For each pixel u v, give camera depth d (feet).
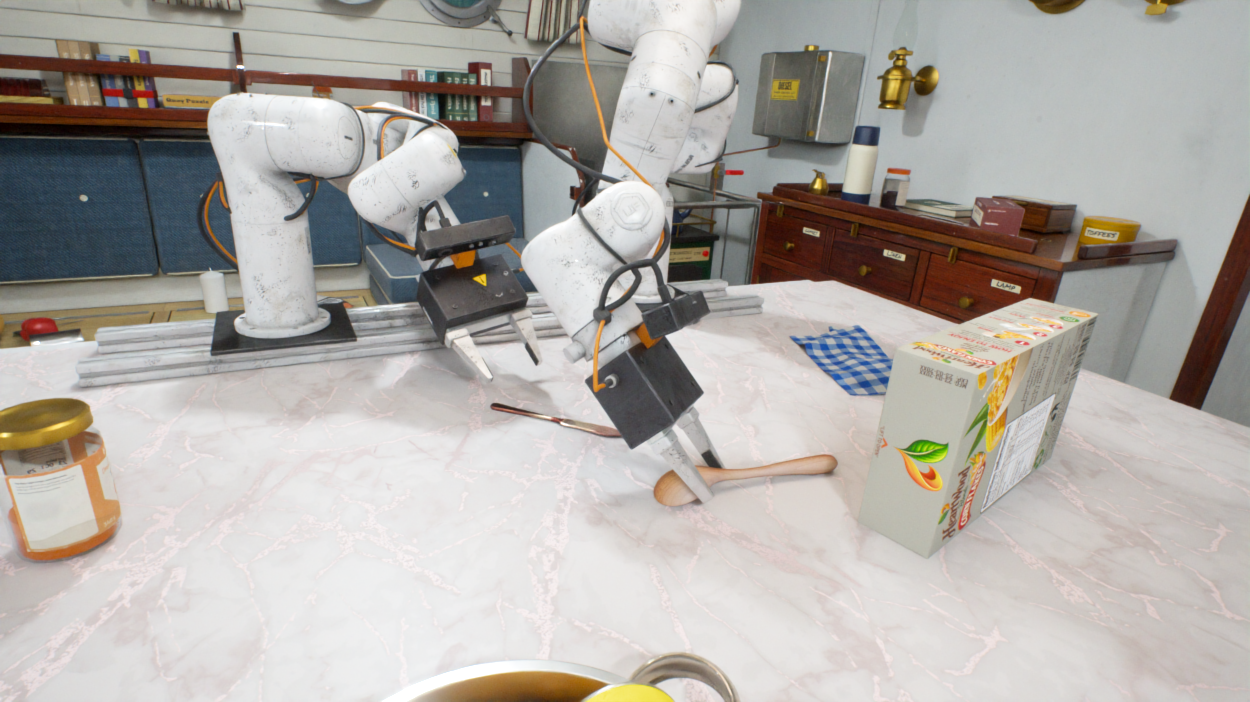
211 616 1.611
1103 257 4.807
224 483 2.136
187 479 2.145
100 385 2.730
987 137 6.504
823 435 2.696
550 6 8.373
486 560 1.861
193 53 7.165
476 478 2.249
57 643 1.509
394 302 7.024
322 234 8.053
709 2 2.414
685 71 2.328
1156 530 2.195
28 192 6.721
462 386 2.935
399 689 1.447
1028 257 4.777
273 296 2.994
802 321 4.126
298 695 1.419
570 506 2.128
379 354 3.209
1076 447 2.727
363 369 3.046
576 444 2.508
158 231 7.299
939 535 1.984
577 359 2.175
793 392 3.087
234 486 2.123
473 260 2.865
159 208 7.250
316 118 2.732
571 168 7.626
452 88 7.892
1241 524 2.258
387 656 1.529
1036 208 5.708
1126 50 5.394
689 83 2.341
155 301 7.639
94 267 7.106
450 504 2.100
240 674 1.460
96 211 7.006
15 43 6.509
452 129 8.030
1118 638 1.719
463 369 3.113
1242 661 1.669
